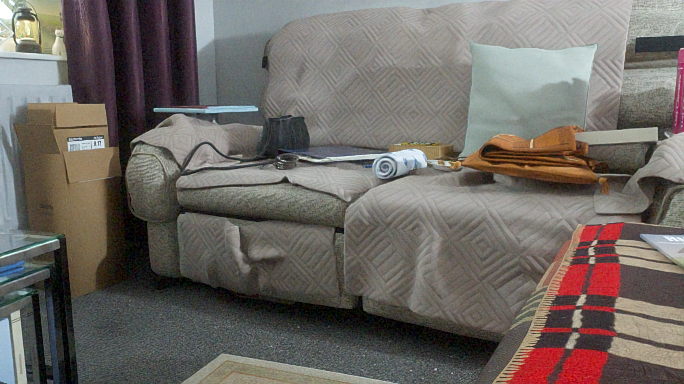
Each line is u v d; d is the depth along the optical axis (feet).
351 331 5.715
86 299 6.674
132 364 5.035
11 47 7.535
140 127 8.161
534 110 6.048
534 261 4.513
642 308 2.030
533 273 4.550
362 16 8.046
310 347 5.355
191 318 6.078
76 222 6.672
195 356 5.183
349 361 5.066
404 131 7.383
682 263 2.509
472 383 4.664
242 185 6.061
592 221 4.319
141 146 6.834
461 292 4.860
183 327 5.841
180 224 6.530
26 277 3.918
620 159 6.183
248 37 9.931
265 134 7.002
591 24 6.405
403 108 7.443
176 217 6.751
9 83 7.122
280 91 8.397
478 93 6.447
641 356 1.655
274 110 8.432
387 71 7.556
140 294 6.833
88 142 6.880
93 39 7.416
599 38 6.342
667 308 2.038
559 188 4.898
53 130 6.354
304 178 5.814
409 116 7.416
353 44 7.840
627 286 2.251
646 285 2.275
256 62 9.925
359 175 5.950
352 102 7.794
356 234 5.330
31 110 6.657
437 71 7.245
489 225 4.679
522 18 6.777
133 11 7.917
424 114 7.315
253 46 9.907
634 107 6.147
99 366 5.001
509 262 4.621
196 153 6.743
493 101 6.285
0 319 4.027
